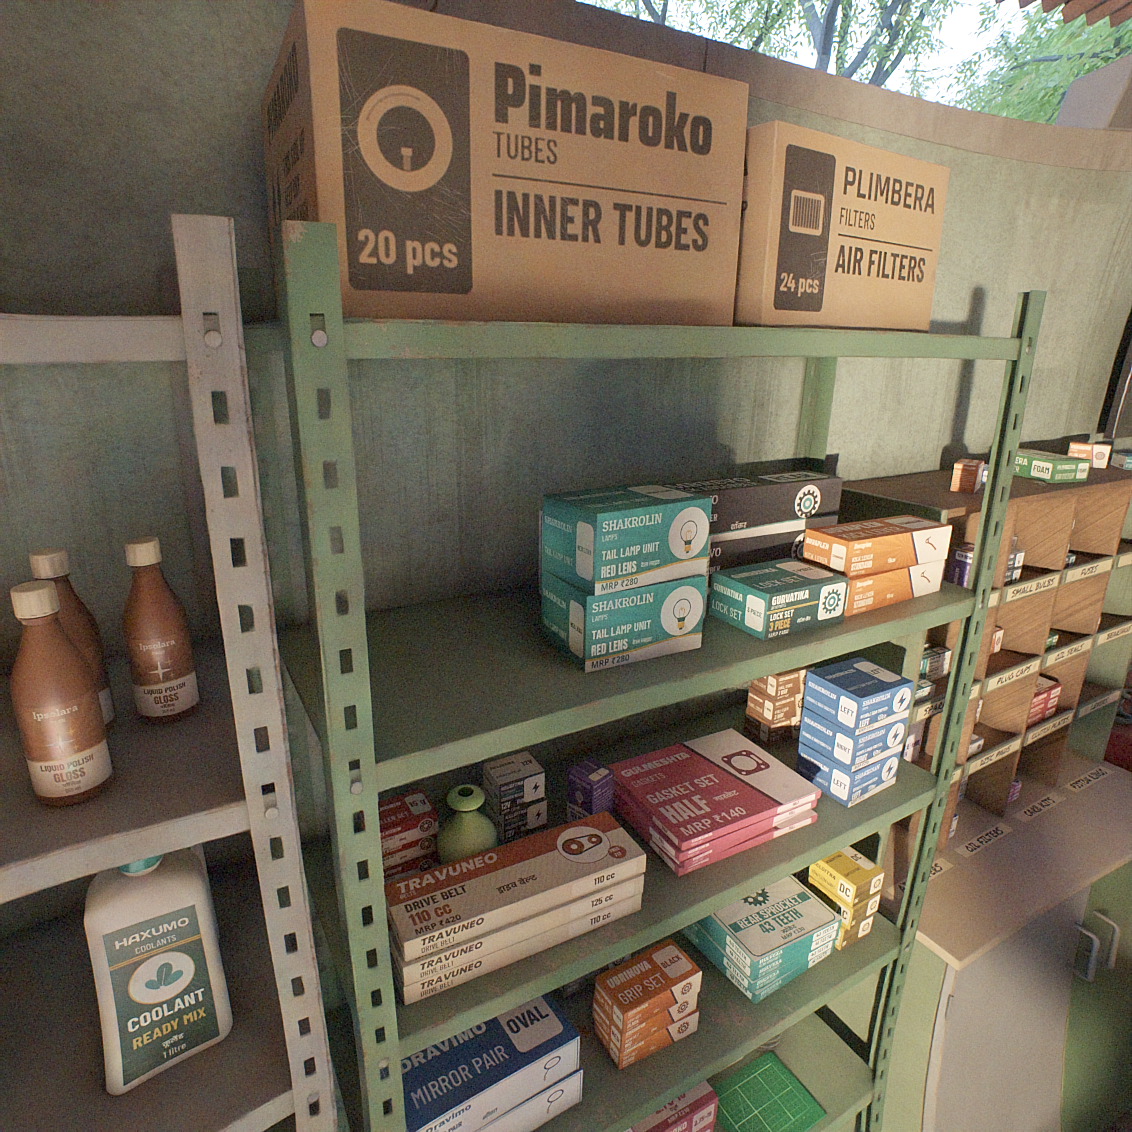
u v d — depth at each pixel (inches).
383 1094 27.58
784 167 27.86
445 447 36.90
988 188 52.95
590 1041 40.79
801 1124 49.01
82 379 28.34
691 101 24.53
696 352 25.79
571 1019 42.20
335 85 19.41
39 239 26.52
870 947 47.32
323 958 41.20
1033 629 57.26
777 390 47.54
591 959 31.80
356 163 20.23
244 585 19.92
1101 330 66.38
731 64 39.26
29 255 26.50
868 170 30.49
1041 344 62.04
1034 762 67.09
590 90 22.78
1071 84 59.18
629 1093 37.81
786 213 28.53
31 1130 25.45
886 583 38.05
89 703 21.05
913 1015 51.32
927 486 51.95
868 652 50.81
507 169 22.27
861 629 35.37
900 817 42.47
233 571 19.67
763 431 47.90
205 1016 26.42
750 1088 51.16
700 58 38.21
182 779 22.71
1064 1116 63.27
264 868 22.50
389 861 35.02
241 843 36.80
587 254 24.30
